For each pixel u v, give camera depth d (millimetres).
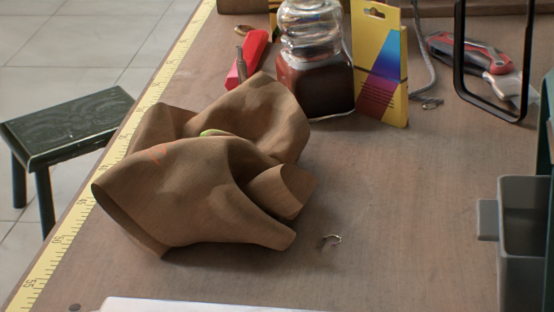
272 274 634
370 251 646
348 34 962
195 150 635
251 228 631
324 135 789
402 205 690
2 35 3150
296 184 655
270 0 935
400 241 653
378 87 785
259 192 639
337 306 600
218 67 922
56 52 2993
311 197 710
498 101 812
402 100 774
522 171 715
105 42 3030
